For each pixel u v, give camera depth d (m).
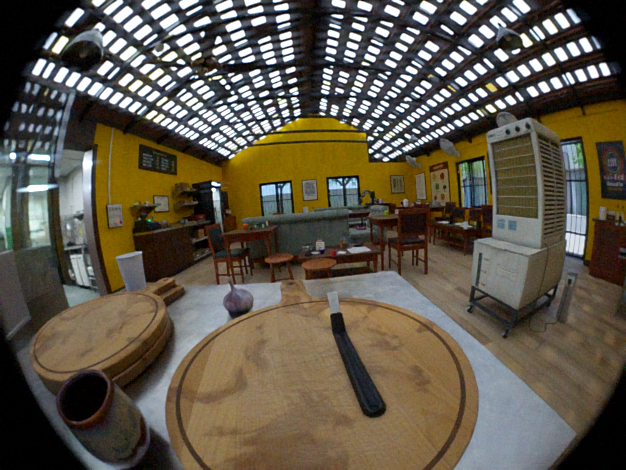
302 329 0.246
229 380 0.150
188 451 0.060
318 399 0.132
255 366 0.175
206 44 0.923
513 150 0.934
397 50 2.272
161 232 2.683
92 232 1.591
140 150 2.537
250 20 1.677
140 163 2.589
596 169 0.751
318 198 6.822
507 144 0.982
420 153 5.991
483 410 0.086
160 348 0.192
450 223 3.496
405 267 2.723
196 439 0.075
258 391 0.140
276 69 3.089
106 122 1.573
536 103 1.457
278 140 6.470
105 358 0.107
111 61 0.823
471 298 1.328
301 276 2.789
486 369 0.131
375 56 2.776
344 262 2.147
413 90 3.287
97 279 1.682
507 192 1.075
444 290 1.838
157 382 0.136
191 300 0.369
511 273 0.907
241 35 1.930
